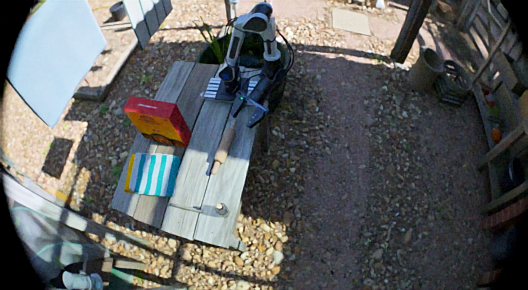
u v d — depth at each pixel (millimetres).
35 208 509
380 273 1346
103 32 2520
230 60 861
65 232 853
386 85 2107
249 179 1682
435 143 1800
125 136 1835
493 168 1440
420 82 1947
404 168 1701
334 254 1417
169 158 895
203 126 994
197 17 2611
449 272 1254
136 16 991
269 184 1676
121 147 1786
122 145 1815
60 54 572
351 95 2022
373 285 1297
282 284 1348
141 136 972
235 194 860
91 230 847
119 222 1501
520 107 1220
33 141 1808
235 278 1366
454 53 2438
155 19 1149
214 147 948
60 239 772
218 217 819
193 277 1357
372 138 1828
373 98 2013
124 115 1956
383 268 1348
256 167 1701
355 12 2673
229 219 816
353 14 2633
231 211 830
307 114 1933
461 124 1891
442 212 1486
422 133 1852
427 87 1948
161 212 820
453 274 1241
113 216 1524
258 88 890
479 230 1384
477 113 1972
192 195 855
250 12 719
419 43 2454
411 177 1676
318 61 2212
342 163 1728
